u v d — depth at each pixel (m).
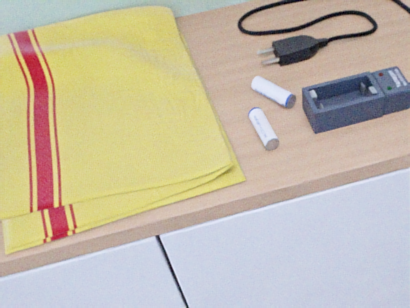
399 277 0.707
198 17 0.645
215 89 0.578
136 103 0.566
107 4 0.614
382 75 0.538
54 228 0.486
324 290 0.677
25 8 0.592
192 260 0.551
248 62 0.598
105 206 0.496
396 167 0.528
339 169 0.511
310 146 0.528
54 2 0.596
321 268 0.634
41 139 0.544
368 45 0.603
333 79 0.576
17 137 0.546
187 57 0.602
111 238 0.492
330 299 0.700
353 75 0.541
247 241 0.553
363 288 0.702
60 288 0.526
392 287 0.723
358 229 0.593
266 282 0.624
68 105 0.569
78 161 0.527
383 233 0.613
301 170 0.513
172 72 0.579
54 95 0.577
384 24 0.621
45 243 0.483
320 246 0.598
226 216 0.517
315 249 0.599
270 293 0.646
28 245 0.480
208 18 0.643
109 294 0.556
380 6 0.639
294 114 0.552
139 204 0.495
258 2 0.655
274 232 0.554
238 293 0.625
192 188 0.504
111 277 0.535
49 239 0.482
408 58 0.588
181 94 0.566
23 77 0.577
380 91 0.527
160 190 0.502
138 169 0.516
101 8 0.615
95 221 0.487
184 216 0.497
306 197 0.525
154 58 0.591
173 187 0.503
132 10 0.604
